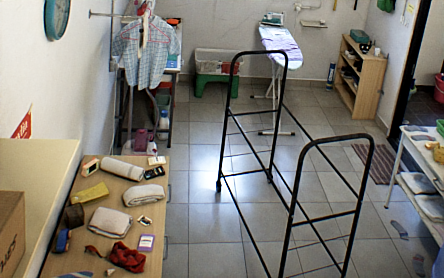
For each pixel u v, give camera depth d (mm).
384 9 5019
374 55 5107
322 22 5521
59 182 1127
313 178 4090
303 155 2404
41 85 1742
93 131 3022
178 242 3204
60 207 2227
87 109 2742
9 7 1350
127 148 3881
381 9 5021
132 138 4305
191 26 5389
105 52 3271
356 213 2731
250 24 5507
